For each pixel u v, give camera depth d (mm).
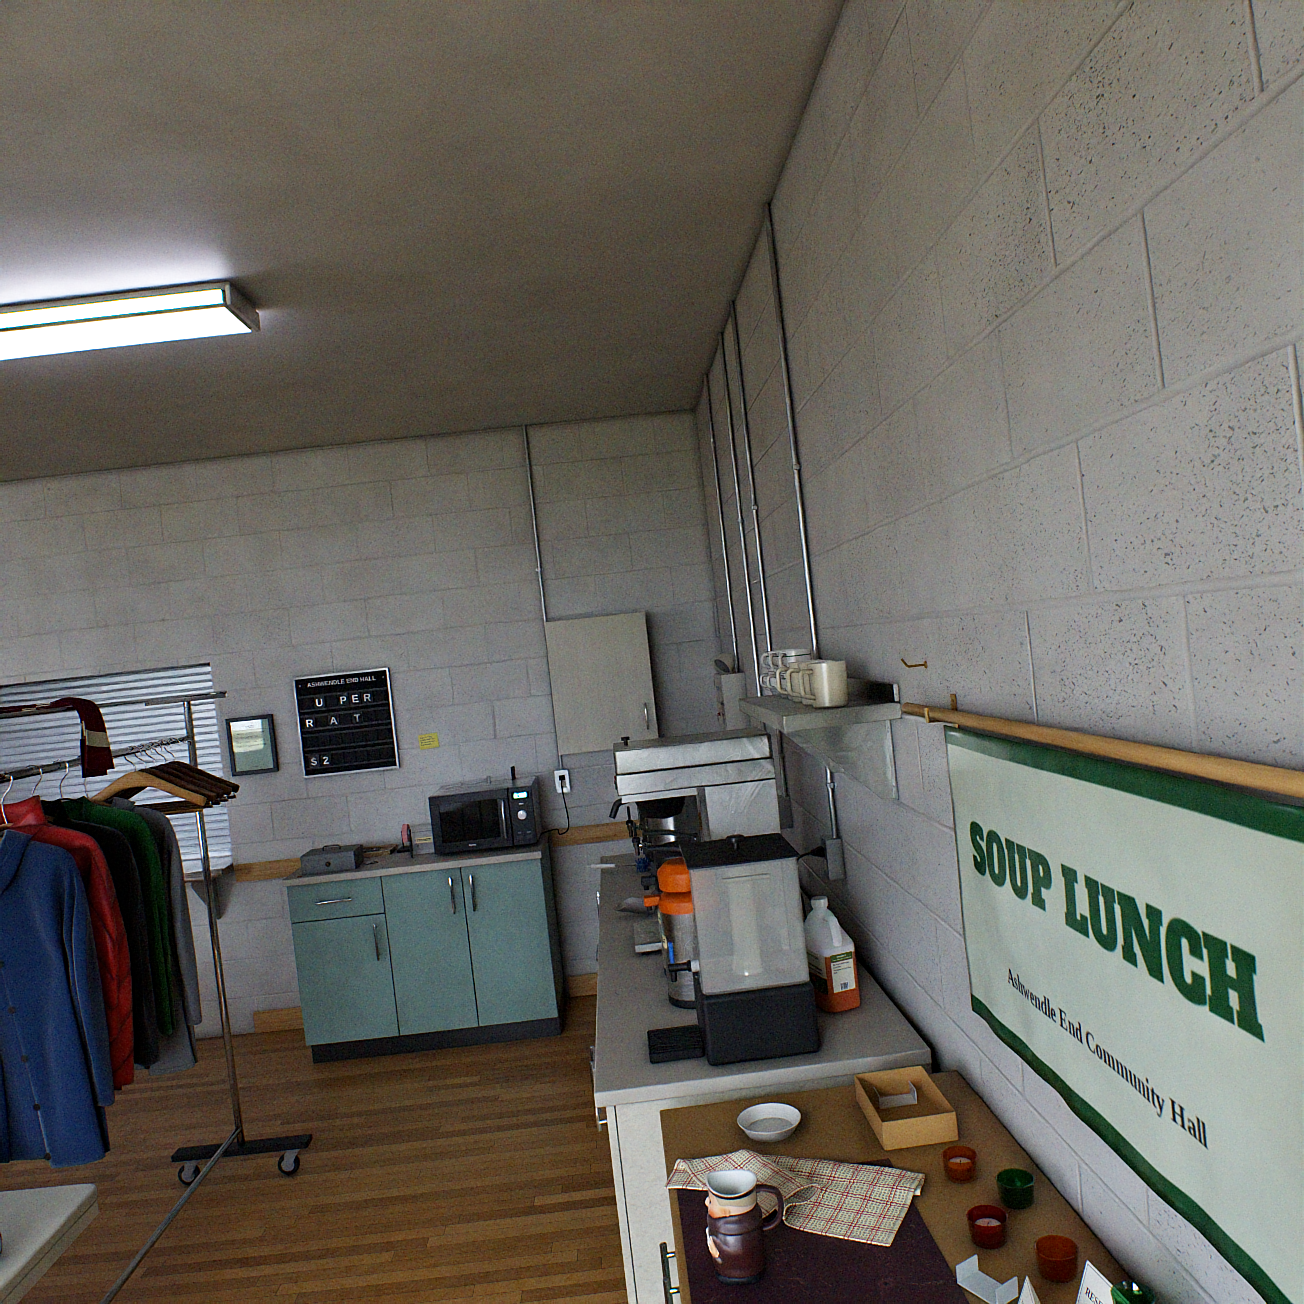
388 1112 4148
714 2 1913
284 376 3993
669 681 5371
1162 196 991
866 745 2244
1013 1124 1702
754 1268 1381
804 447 2792
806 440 2757
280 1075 4656
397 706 5304
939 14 1492
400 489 5300
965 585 1672
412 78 2057
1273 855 870
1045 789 1341
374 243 2847
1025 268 1316
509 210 2736
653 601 5365
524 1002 4743
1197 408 977
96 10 1719
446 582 5314
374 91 2088
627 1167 2075
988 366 1475
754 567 3930
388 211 2656
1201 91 907
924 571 1877
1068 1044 1353
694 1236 1513
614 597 5355
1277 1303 912
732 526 4427
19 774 2551
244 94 2038
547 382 4531
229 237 2694
